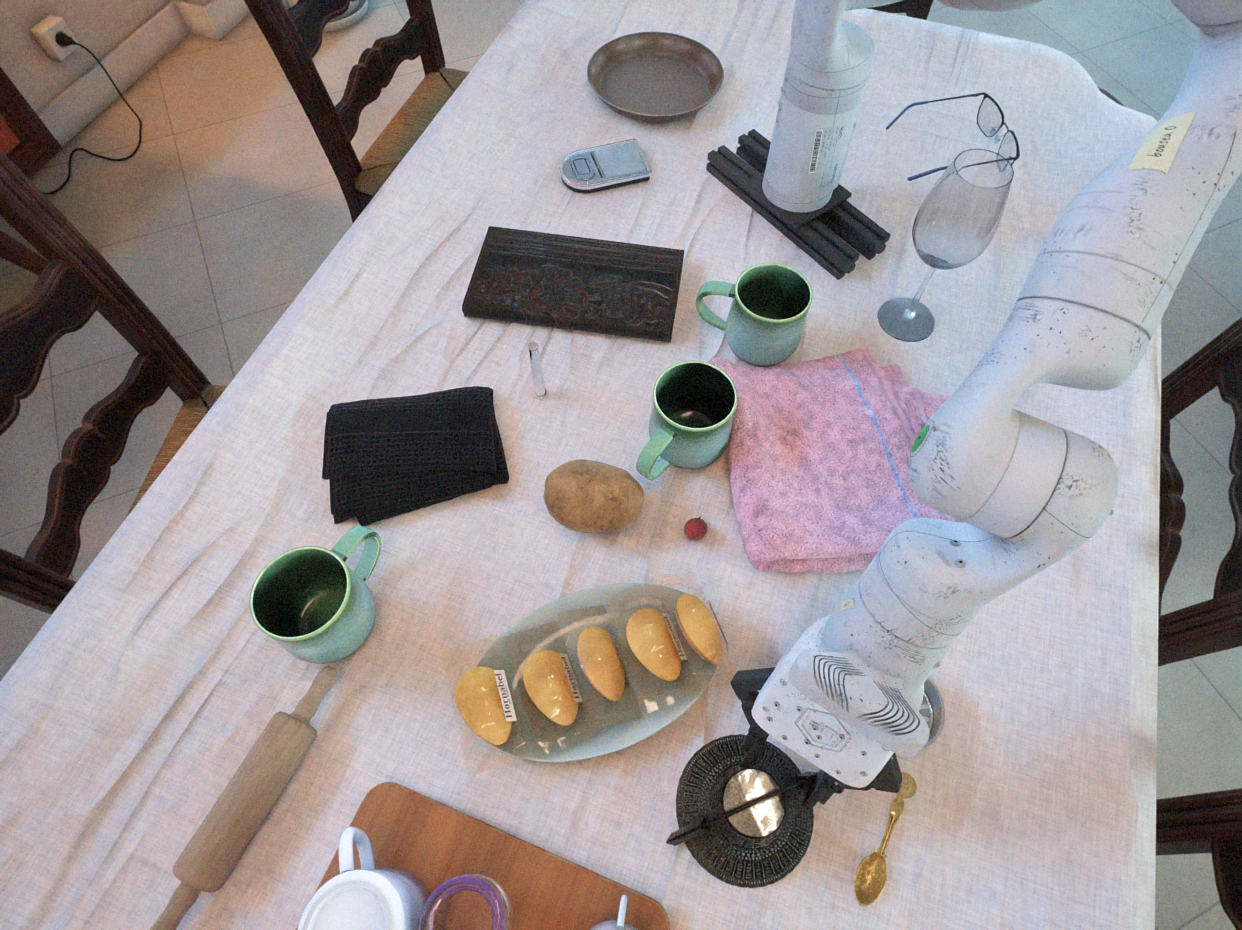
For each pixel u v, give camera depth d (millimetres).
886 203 1022
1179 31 2536
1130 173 390
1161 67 2435
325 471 793
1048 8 2598
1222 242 2046
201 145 2208
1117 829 622
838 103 826
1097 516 394
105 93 2272
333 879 526
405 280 934
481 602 738
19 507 1621
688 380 795
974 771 661
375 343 887
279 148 2205
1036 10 2591
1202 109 398
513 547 767
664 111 1106
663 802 650
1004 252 977
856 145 1081
